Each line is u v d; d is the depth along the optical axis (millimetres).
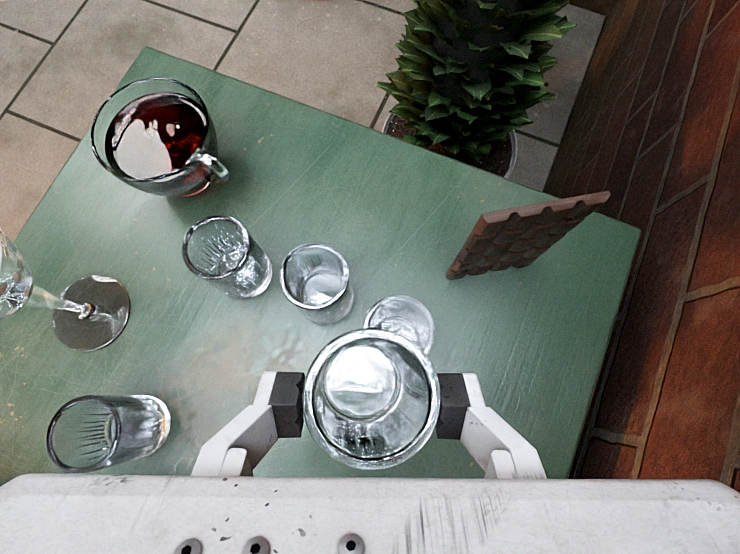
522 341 321
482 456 136
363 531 95
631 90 639
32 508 98
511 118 608
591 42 1083
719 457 222
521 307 328
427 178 356
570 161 848
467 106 572
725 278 273
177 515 97
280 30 1110
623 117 624
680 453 250
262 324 328
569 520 97
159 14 1130
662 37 596
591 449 346
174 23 1122
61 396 317
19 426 312
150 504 99
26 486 103
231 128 371
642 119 542
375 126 1033
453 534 94
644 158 485
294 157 363
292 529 95
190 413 313
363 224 347
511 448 122
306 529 95
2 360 325
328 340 324
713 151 348
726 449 220
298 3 1131
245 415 132
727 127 342
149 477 107
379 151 363
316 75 1073
